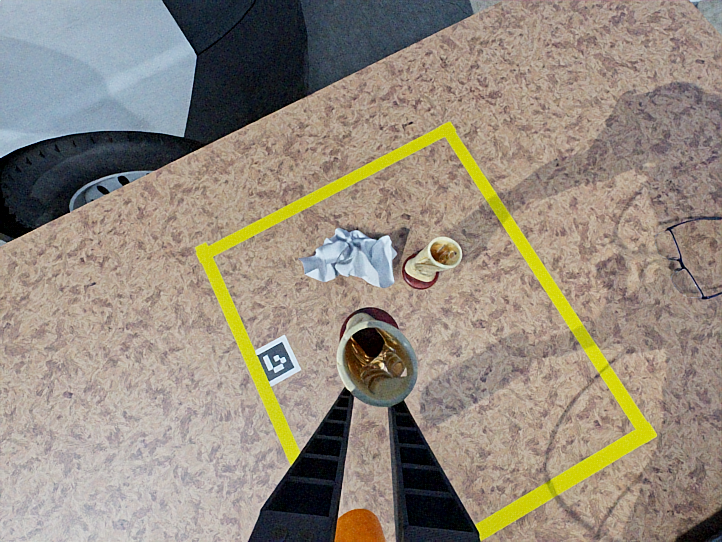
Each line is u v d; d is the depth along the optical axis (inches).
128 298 19.32
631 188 19.63
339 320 18.69
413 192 20.03
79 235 20.18
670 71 21.05
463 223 19.55
